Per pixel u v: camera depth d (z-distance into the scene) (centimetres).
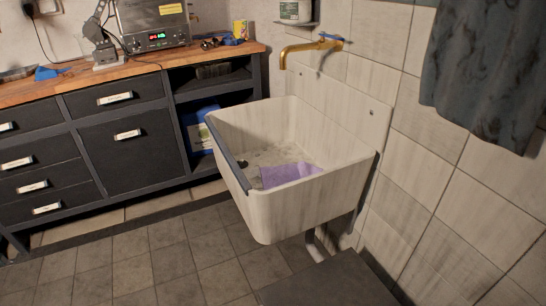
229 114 100.3
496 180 43.3
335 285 72.3
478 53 34.3
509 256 43.2
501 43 31.4
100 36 99.0
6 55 121.1
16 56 124.0
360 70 70.9
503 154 41.1
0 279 106.5
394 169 68.9
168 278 111.7
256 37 139.1
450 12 36.4
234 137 105.9
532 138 36.0
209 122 89.5
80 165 111.8
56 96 93.5
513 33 29.2
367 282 72.2
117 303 100.9
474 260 50.8
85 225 139.4
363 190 84.3
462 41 35.8
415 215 65.3
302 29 91.2
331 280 73.8
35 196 108.8
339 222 104.0
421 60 52.3
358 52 69.4
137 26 109.7
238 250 124.0
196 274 113.5
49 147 101.7
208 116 93.5
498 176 42.8
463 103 38.5
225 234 132.4
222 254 122.3
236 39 124.5
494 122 34.5
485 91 35.2
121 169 121.9
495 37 31.7
